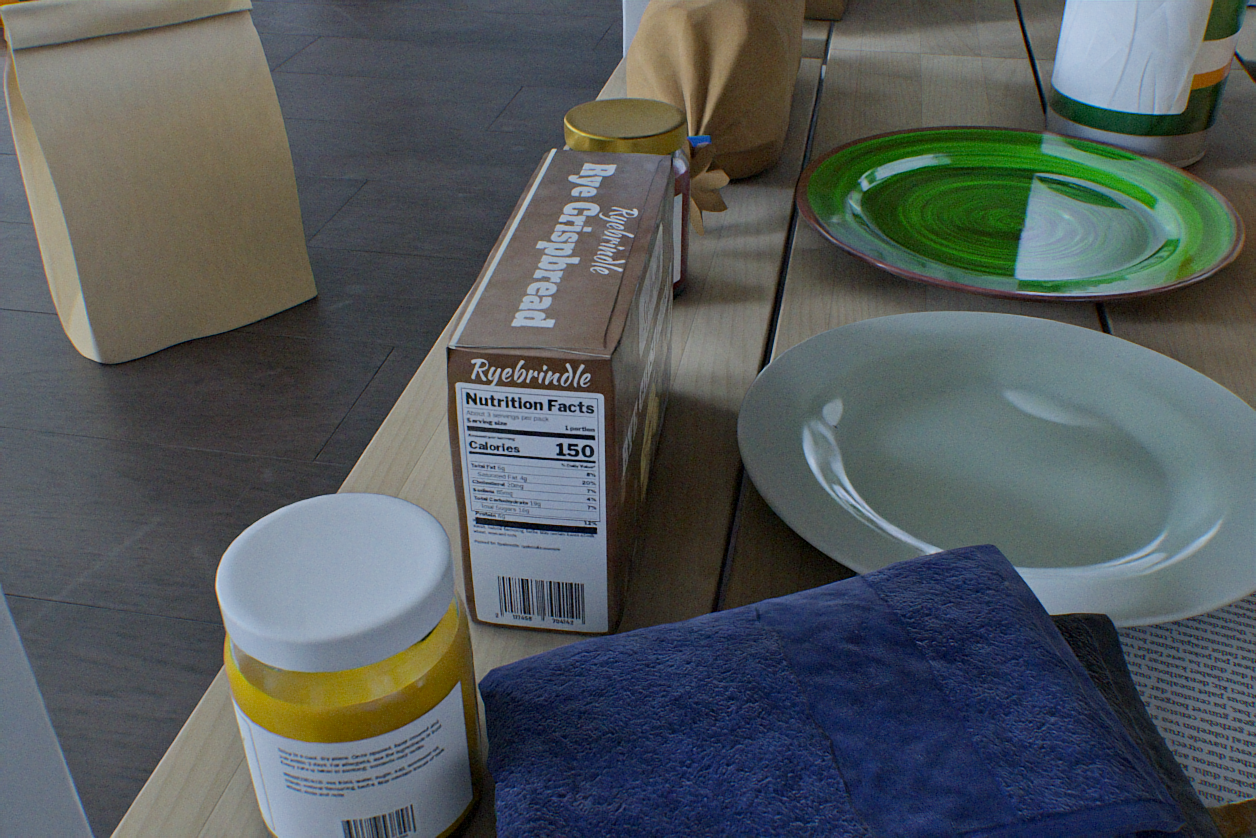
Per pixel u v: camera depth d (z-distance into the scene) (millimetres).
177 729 752
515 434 423
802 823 342
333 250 1325
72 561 887
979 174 840
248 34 1111
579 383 408
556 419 417
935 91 1014
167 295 1121
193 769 418
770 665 393
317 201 1438
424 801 367
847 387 598
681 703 379
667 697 382
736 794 350
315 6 2172
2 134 1633
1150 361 603
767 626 413
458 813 384
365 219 1393
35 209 1109
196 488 961
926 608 415
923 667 391
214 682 452
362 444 1011
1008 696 380
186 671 793
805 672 390
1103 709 380
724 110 796
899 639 402
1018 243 747
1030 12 1216
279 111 1135
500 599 466
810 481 526
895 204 798
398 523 367
